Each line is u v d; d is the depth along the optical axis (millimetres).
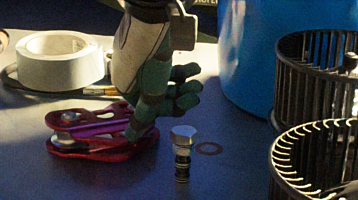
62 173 772
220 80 972
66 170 778
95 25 4143
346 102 689
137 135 661
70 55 940
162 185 757
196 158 816
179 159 751
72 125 787
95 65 965
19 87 971
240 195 743
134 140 667
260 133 882
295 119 689
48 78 935
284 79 694
